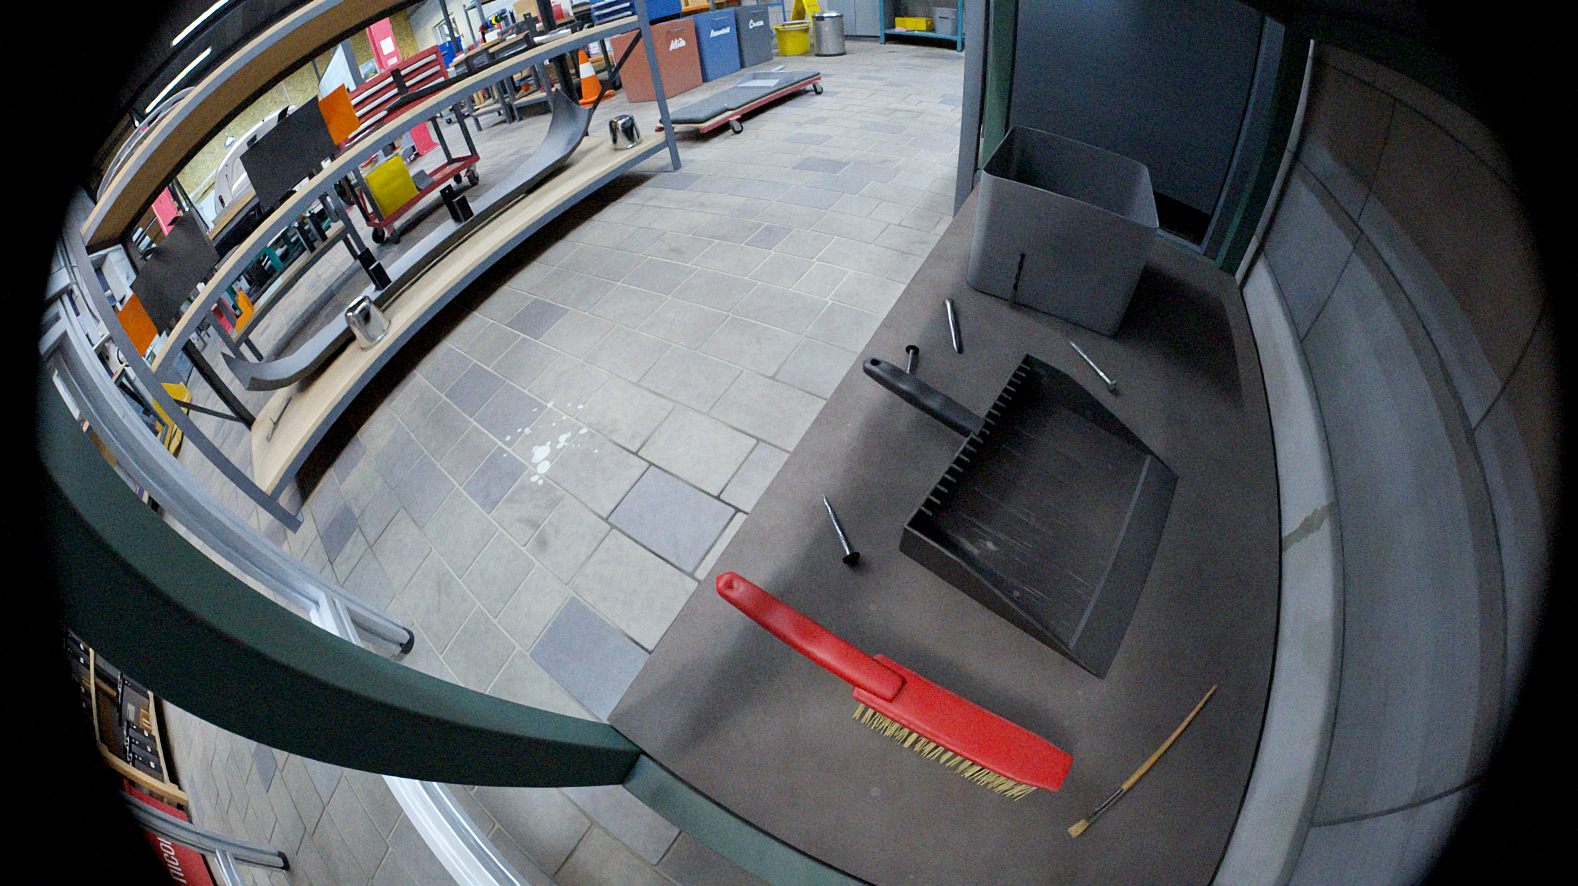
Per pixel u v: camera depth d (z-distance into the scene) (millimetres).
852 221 1190
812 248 1121
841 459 463
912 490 436
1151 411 460
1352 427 267
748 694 340
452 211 1237
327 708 85
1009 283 563
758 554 412
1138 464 418
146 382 261
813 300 994
